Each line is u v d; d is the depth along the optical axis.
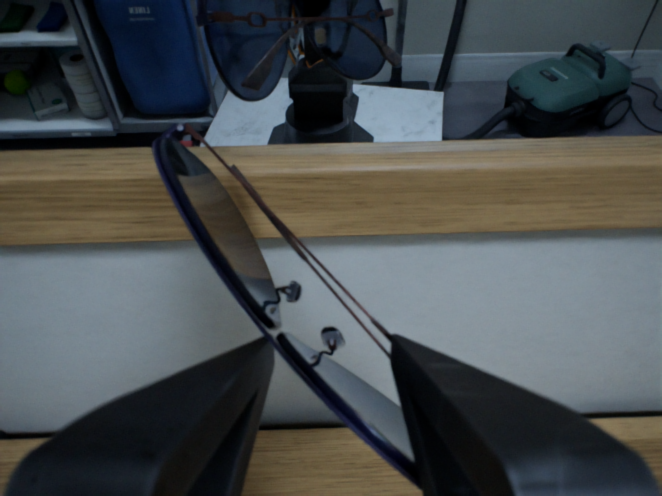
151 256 0.293
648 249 0.305
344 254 0.298
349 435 0.448
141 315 0.340
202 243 0.132
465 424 0.084
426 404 0.108
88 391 0.424
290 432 0.450
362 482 0.423
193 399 0.092
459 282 0.324
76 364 0.388
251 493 0.418
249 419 0.119
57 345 0.366
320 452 0.439
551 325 0.368
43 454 0.071
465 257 0.304
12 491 0.067
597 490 0.067
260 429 0.501
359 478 0.425
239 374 0.108
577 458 0.070
